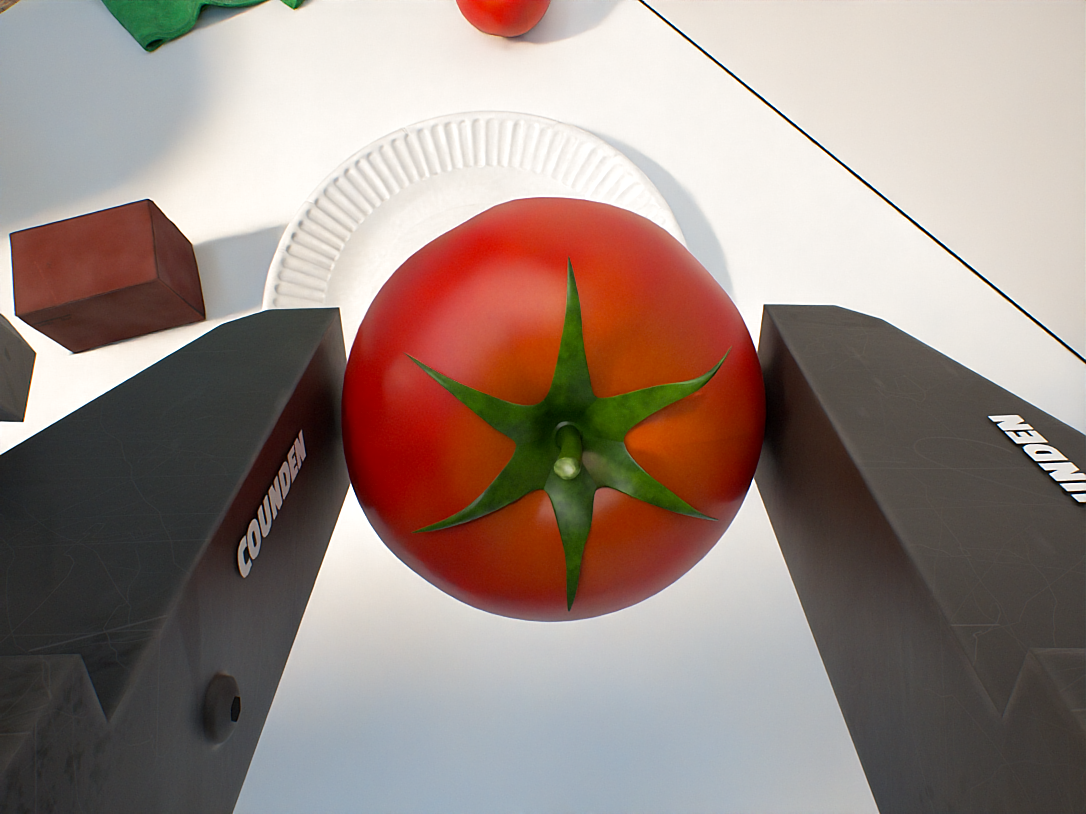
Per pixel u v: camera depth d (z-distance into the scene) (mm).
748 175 477
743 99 493
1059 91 338
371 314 107
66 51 535
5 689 50
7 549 72
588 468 104
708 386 103
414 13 528
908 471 81
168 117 514
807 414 98
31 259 429
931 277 451
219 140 507
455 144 482
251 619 83
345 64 519
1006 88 356
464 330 98
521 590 106
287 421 94
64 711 51
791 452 105
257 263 479
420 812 384
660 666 398
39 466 84
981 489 79
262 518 85
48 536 74
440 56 516
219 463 84
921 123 408
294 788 391
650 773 384
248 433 89
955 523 74
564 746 389
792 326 111
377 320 104
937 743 65
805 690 391
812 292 452
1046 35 326
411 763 391
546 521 103
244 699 81
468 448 99
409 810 385
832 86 439
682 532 107
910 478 80
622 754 387
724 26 474
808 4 412
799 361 102
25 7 549
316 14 532
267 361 103
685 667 397
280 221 487
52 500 79
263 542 86
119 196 499
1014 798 54
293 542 96
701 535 109
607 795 382
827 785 378
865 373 100
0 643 63
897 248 457
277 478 90
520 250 100
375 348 102
